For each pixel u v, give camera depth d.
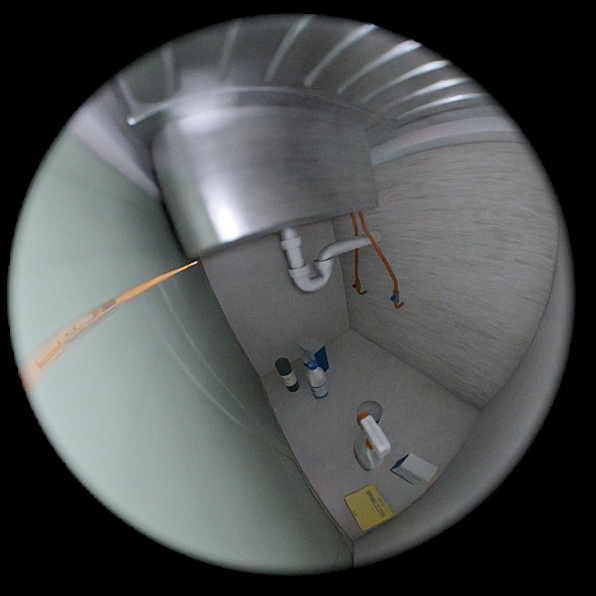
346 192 0.192
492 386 0.173
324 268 0.397
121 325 0.072
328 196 0.184
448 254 0.279
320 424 0.439
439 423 0.264
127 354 0.067
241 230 0.158
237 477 0.089
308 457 0.335
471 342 0.259
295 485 0.180
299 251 0.364
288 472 0.212
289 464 0.258
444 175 0.194
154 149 0.093
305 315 0.732
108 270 0.069
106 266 0.067
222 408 0.172
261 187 0.150
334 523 0.102
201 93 0.056
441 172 0.197
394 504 0.107
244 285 0.587
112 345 0.056
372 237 0.419
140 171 0.104
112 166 0.062
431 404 0.337
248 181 0.142
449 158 0.157
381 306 0.592
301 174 0.160
